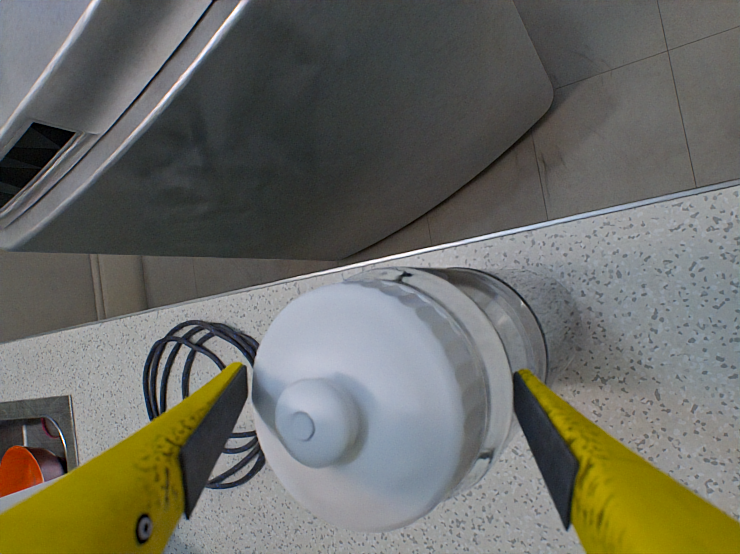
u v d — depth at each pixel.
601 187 1.117
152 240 0.801
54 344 0.571
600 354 0.294
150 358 0.485
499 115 0.992
